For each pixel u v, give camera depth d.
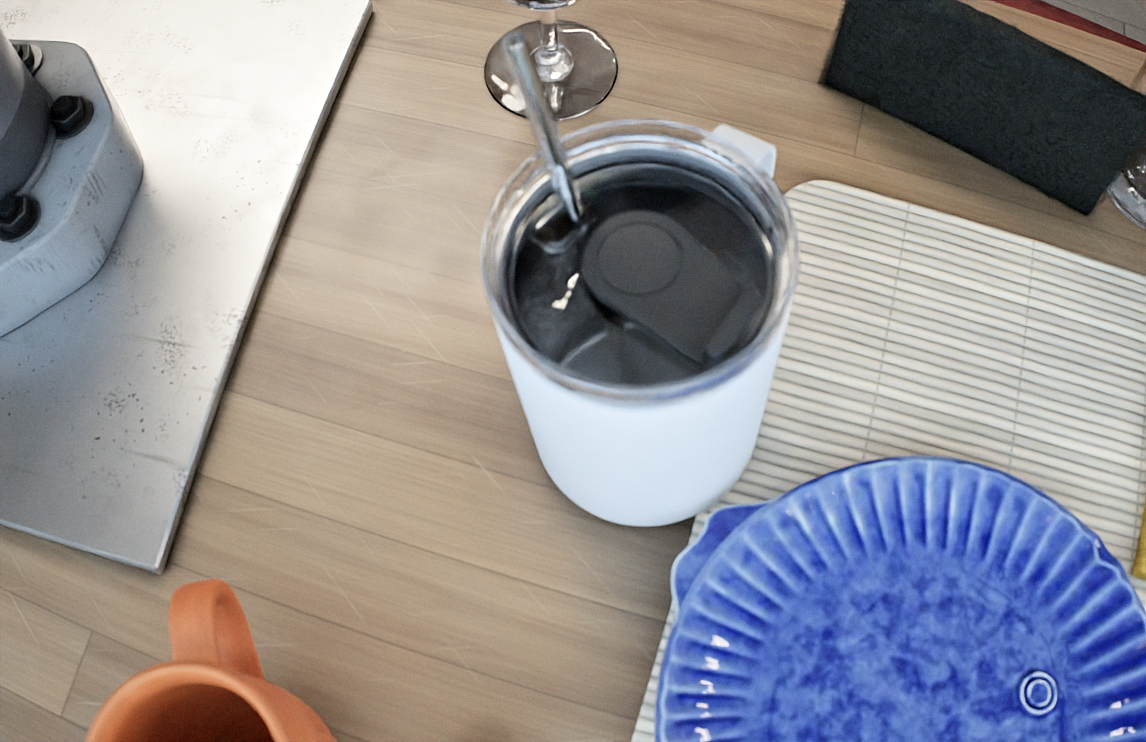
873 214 0.484
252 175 0.498
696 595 0.387
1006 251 0.474
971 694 0.381
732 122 0.514
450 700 0.403
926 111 0.495
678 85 0.525
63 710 0.402
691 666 0.381
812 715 0.381
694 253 0.323
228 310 0.467
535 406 0.350
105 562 0.429
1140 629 0.373
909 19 0.450
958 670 0.385
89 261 0.469
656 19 0.544
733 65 0.530
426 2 0.555
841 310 0.463
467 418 0.453
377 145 0.515
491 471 0.442
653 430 0.323
